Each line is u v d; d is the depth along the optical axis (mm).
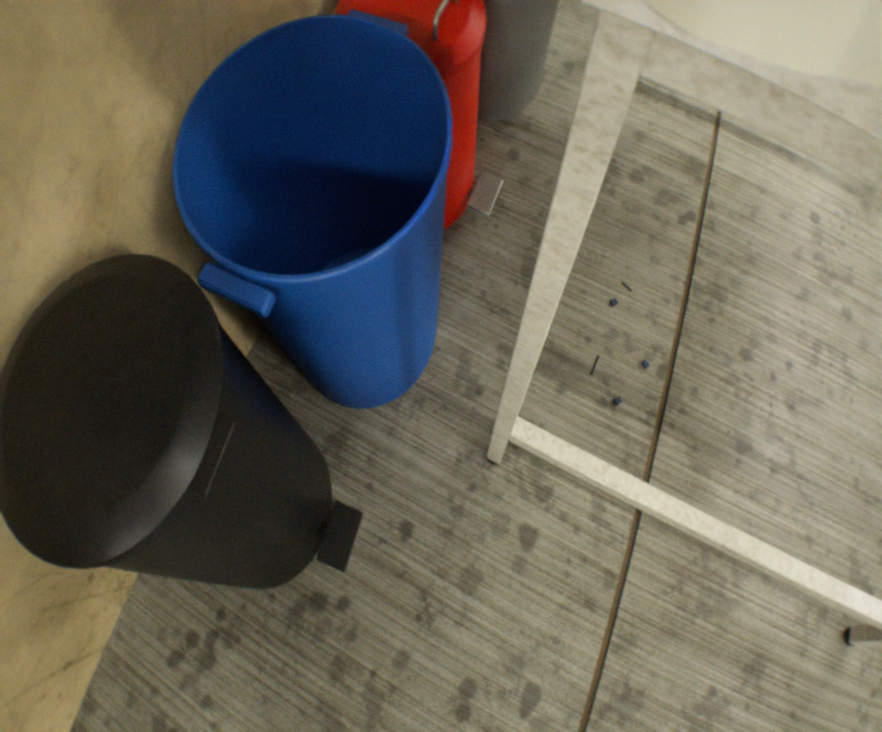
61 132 552
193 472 476
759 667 903
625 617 945
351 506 1024
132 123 652
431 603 959
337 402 1089
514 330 1160
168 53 669
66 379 488
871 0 166
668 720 878
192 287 546
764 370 1121
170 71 684
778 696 882
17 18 447
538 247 1239
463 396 1105
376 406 1095
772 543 985
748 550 780
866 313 1172
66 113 550
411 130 877
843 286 1199
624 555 992
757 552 778
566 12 1550
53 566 734
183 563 579
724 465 1045
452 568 981
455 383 1116
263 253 975
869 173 241
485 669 917
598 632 937
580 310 1177
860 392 1098
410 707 895
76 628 822
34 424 473
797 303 1182
